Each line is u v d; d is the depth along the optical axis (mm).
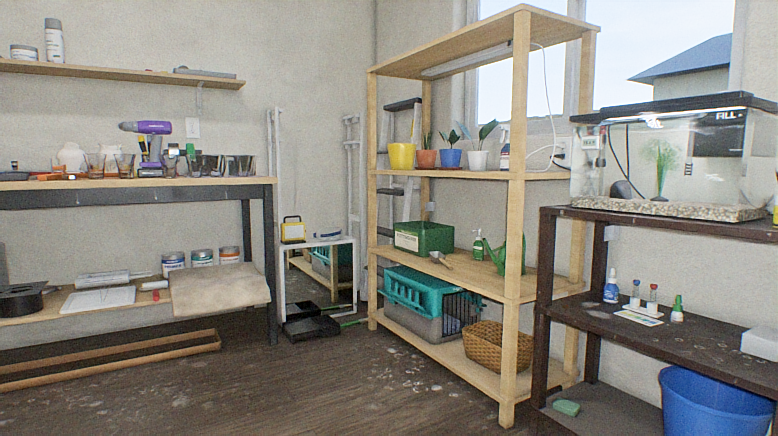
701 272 1159
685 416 959
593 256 1387
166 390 1560
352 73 2641
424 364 1779
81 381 1615
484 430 1329
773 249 1014
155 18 2054
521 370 1502
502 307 1853
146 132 1770
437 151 2197
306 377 1668
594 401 1318
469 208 2005
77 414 1397
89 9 1912
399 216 2574
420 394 1544
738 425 888
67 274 1980
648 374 1305
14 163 1755
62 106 1901
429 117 2188
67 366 1713
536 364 1272
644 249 1295
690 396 1102
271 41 2360
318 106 2548
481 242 1804
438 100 2162
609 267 1401
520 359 1479
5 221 1837
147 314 2181
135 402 1477
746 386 803
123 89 2018
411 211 2452
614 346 1401
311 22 2468
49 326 1963
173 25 2099
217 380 1639
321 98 2552
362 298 2564
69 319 2003
